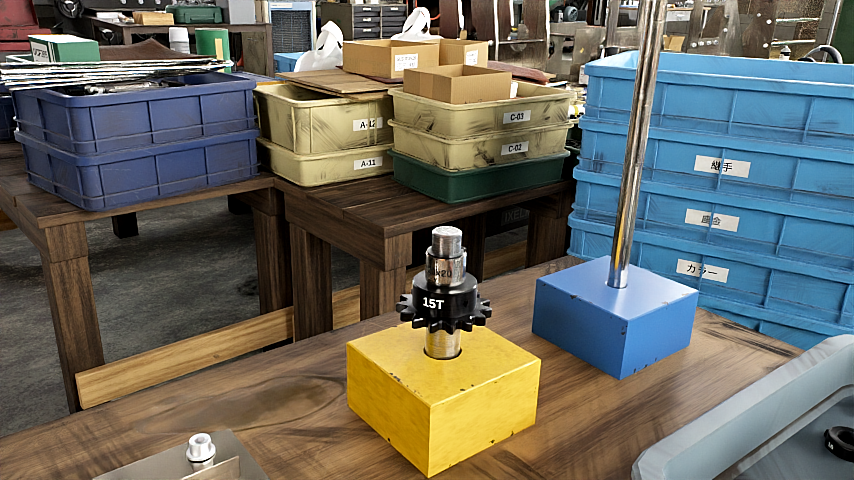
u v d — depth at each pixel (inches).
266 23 182.33
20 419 73.28
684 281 54.39
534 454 19.39
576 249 58.18
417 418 18.17
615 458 19.35
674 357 24.64
